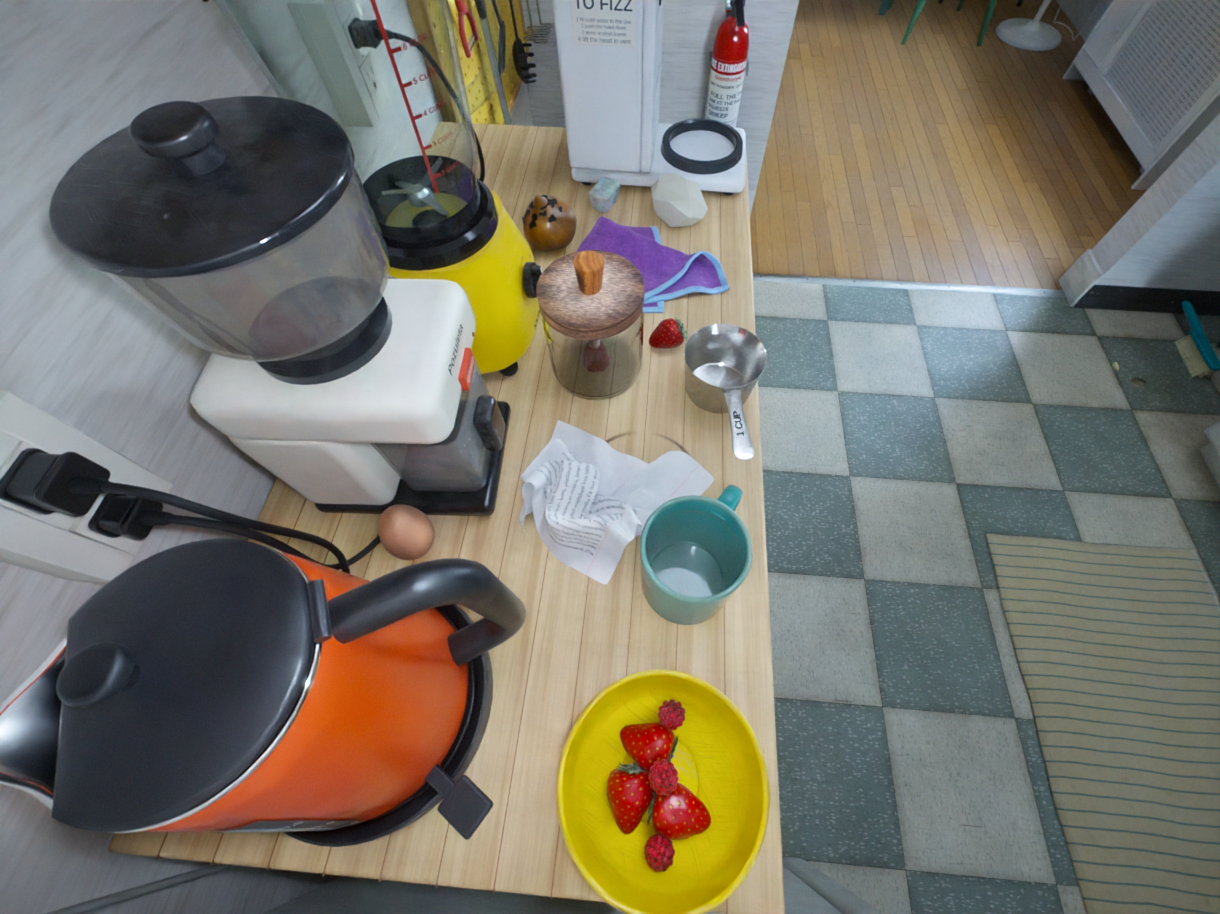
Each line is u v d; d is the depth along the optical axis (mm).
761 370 523
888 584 1375
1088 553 1408
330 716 245
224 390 334
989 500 1493
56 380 339
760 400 1662
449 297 376
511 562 473
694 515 424
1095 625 1320
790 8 1183
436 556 475
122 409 382
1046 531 1448
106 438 372
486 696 399
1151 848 1099
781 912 354
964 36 2831
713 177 706
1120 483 1520
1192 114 1954
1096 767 1168
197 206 237
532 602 455
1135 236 1631
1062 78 2620
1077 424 1619
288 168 252
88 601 240
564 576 466
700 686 375
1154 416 1634
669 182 665
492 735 405
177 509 433
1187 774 1164
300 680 225
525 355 589
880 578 1383
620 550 439
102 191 243
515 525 490
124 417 384
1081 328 1811
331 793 274
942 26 2887
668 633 443
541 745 402
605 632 443
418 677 321
